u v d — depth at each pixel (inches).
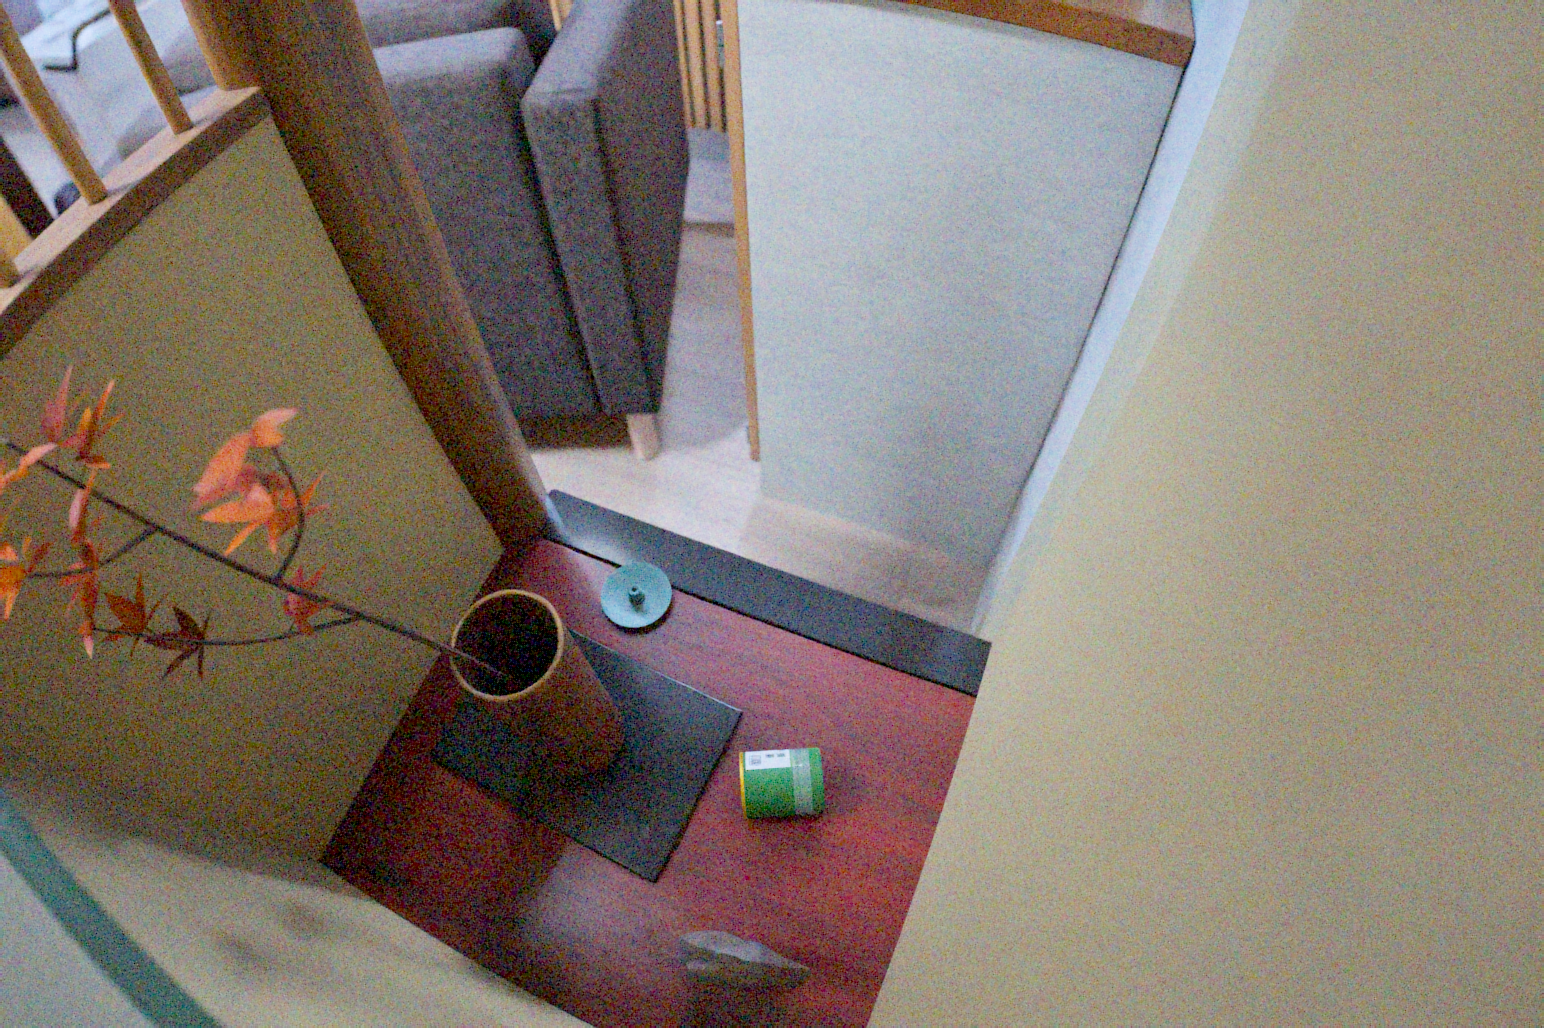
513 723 19.25
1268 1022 3.64
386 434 21.35
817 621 28.07
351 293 18.24
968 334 34.25
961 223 29.61
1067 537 18.59
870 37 24.59
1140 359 18.35
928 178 28.52
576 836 23.42
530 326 41.70
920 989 15.07
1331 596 5.02
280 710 19.74
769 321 38.80
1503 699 2.81
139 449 13.44
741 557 29.68
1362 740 3.99
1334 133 6.82
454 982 17.35
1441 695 3.34
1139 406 14.45
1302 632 5.32
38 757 11.99
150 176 11.55
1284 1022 3.49
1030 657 18.18
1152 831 6.90
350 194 16.26
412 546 24.13
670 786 24.41
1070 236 27.96
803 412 43.77
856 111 27.31
